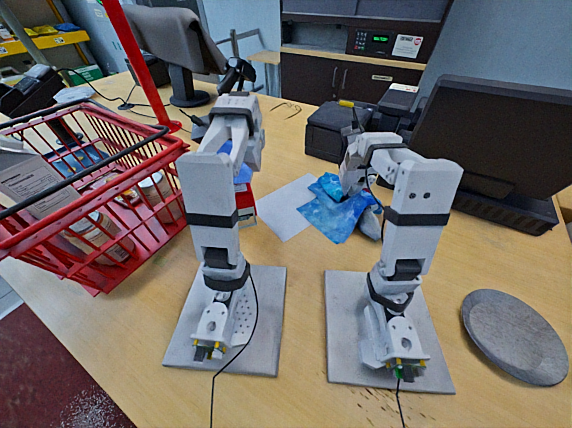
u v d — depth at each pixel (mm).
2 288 1370
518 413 289
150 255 437
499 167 433
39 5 1844
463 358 330
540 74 1410
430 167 210
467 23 1422
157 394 306
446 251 453
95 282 400
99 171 618
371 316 334
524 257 442
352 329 341
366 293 342
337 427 282
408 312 357
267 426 283
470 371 319
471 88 355
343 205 481
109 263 413
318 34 1701
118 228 410
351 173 407
